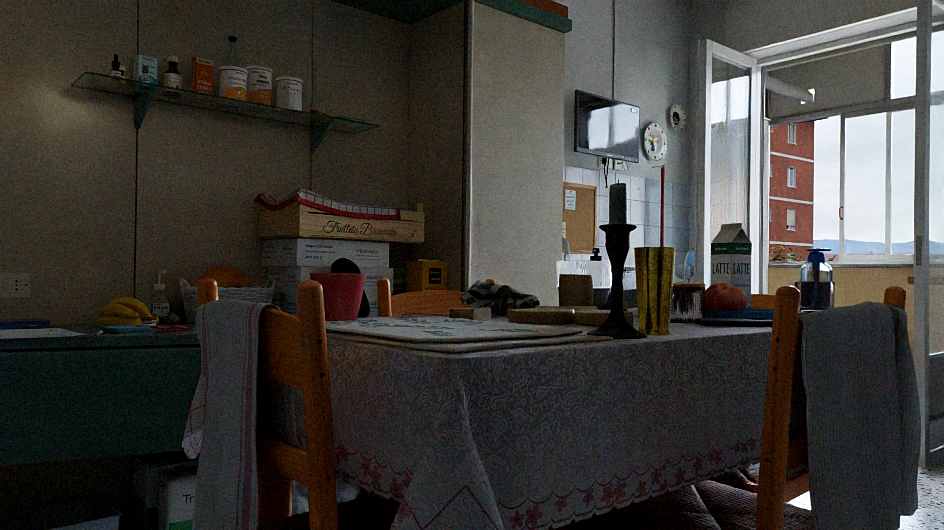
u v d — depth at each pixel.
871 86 5.617
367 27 3.053
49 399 1.855
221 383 0.971
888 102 5.491
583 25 4.026
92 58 2.355
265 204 2.602
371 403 0.911
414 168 3.160
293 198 2.470
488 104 2.967
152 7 2.478
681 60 4.678
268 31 2.756
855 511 0.988
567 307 1.546
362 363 0.926
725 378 1.167
